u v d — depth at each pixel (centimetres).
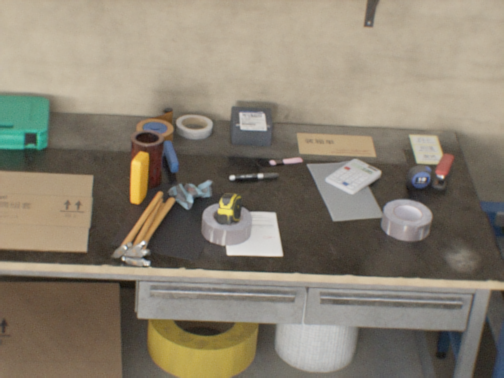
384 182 405.4
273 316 374.3
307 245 374.5
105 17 409.9
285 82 424.0
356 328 428.4
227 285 368.1
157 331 421.4
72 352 418.0
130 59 417.7
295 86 424.9
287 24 413.4
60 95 423.4
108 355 418.1
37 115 410.6
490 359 467.5
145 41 414.7
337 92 426.6
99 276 364.9
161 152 388.6
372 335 447.6
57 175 393.3
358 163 408.7
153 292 365.1
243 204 389.4
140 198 383.7
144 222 377.4
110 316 434.4
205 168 404.2
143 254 359.8
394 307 374.2
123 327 441.0
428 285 366.9
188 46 416.1
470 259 374.8
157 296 365.9
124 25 411.6
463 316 376.8
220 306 371.7
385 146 423.3
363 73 423.3
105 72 419.8
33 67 417.9
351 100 428.3
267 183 399.8
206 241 372.4
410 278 365.4
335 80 424.3
